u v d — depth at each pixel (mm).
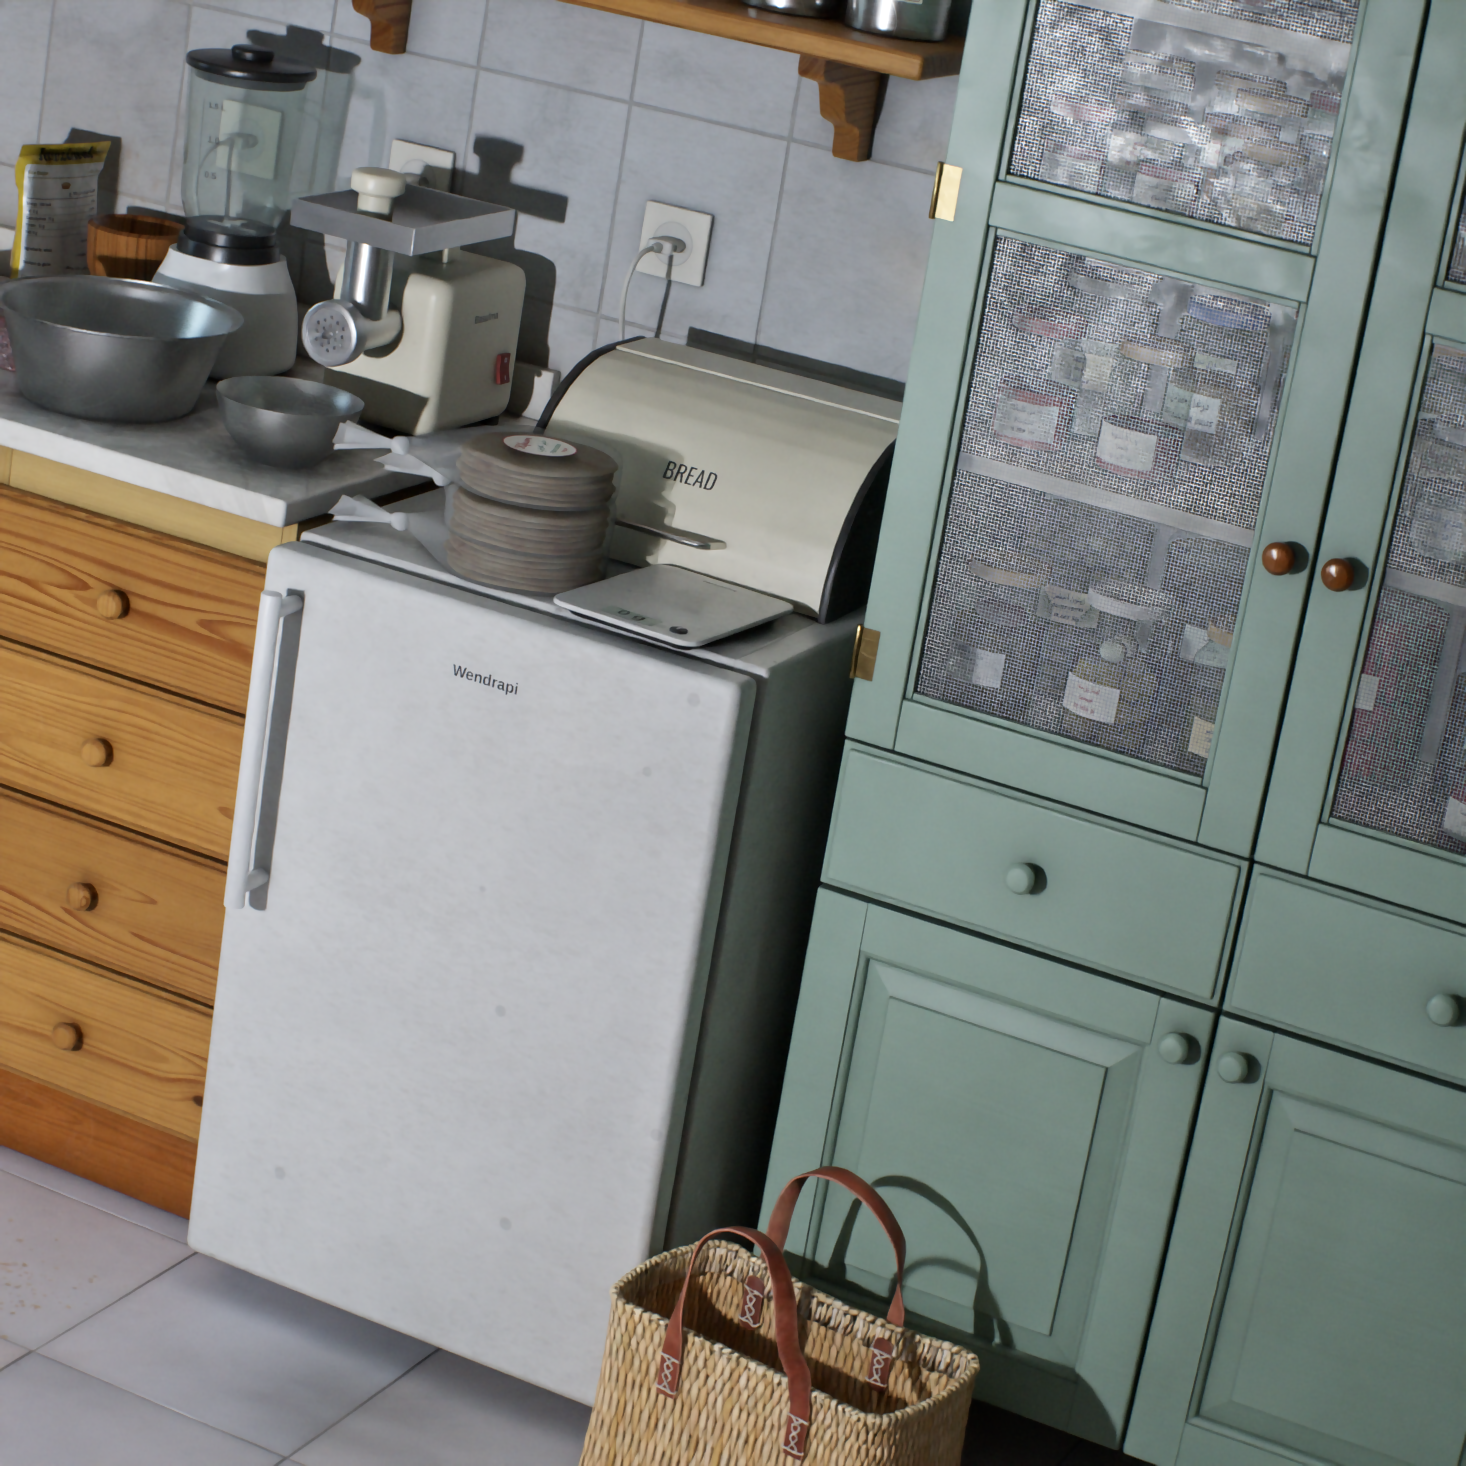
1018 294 3496
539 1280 3763
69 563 3921
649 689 3554
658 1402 3563
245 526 3836
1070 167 3444
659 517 3813
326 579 3692
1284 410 3396
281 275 4222
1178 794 3522
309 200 3959
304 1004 3819
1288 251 3357
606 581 3703
